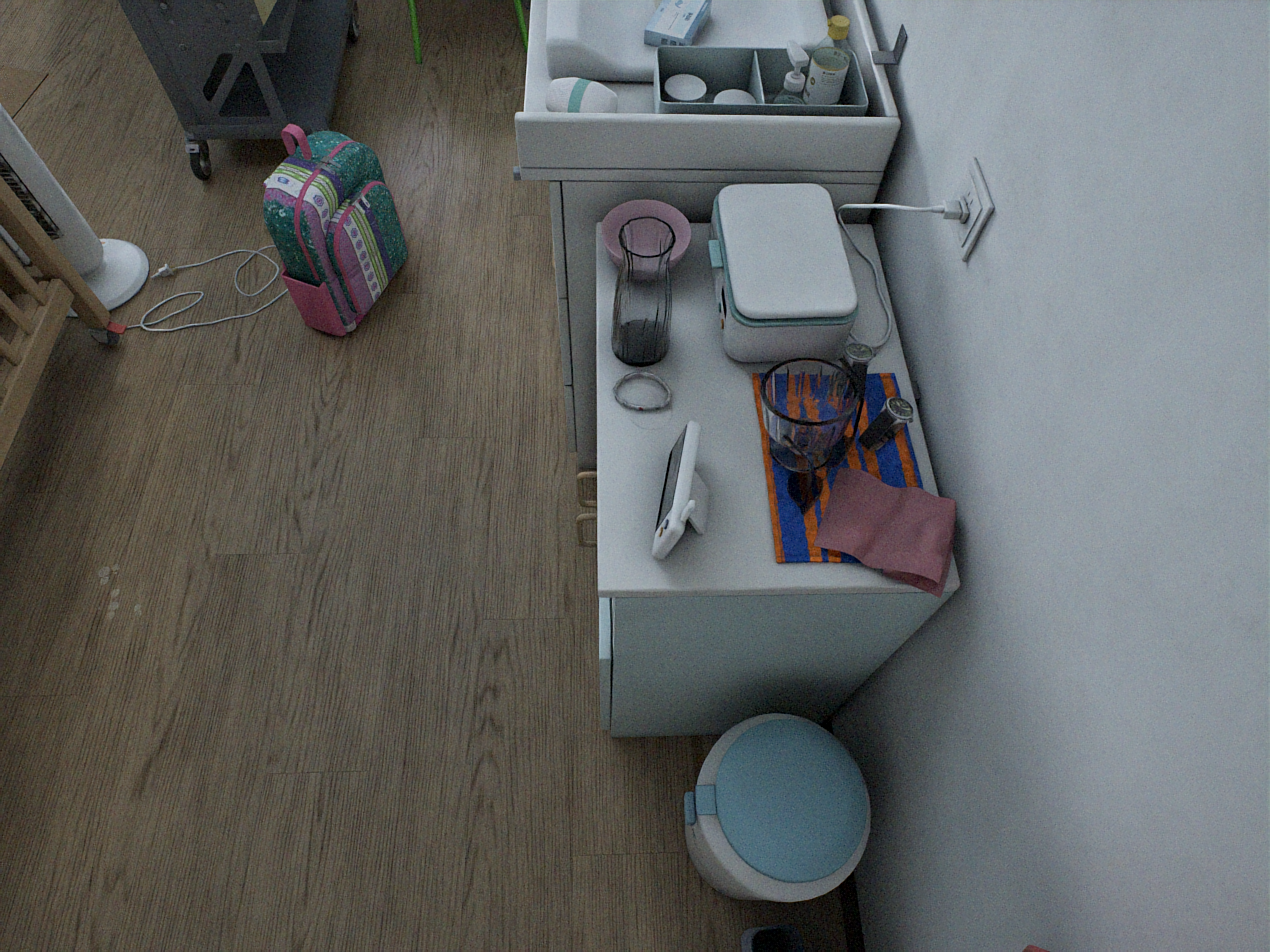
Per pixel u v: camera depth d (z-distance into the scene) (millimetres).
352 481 1893
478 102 2616
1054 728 801
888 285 1254
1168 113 634
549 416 2009
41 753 1563
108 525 1811
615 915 1465
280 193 1778
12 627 1685
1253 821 557
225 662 1667
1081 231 750
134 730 1592
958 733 1018
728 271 1080
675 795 1573
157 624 1701
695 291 1178
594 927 1454
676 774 1592
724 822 1125
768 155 1173
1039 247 822
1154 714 656
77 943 1409
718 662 1196
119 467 1886
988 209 916
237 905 1448
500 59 2736
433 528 1841
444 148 2496
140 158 2417
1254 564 554
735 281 1053
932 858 1102
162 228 2277
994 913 928
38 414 1950
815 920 1474
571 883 1488
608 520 983
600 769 1591
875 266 1211
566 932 1448
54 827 1499
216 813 1523
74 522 1811
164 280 2180
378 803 1543
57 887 1450
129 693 1627
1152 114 653
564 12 1260
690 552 966
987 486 937
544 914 1461
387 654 1689
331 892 1464
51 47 2668
